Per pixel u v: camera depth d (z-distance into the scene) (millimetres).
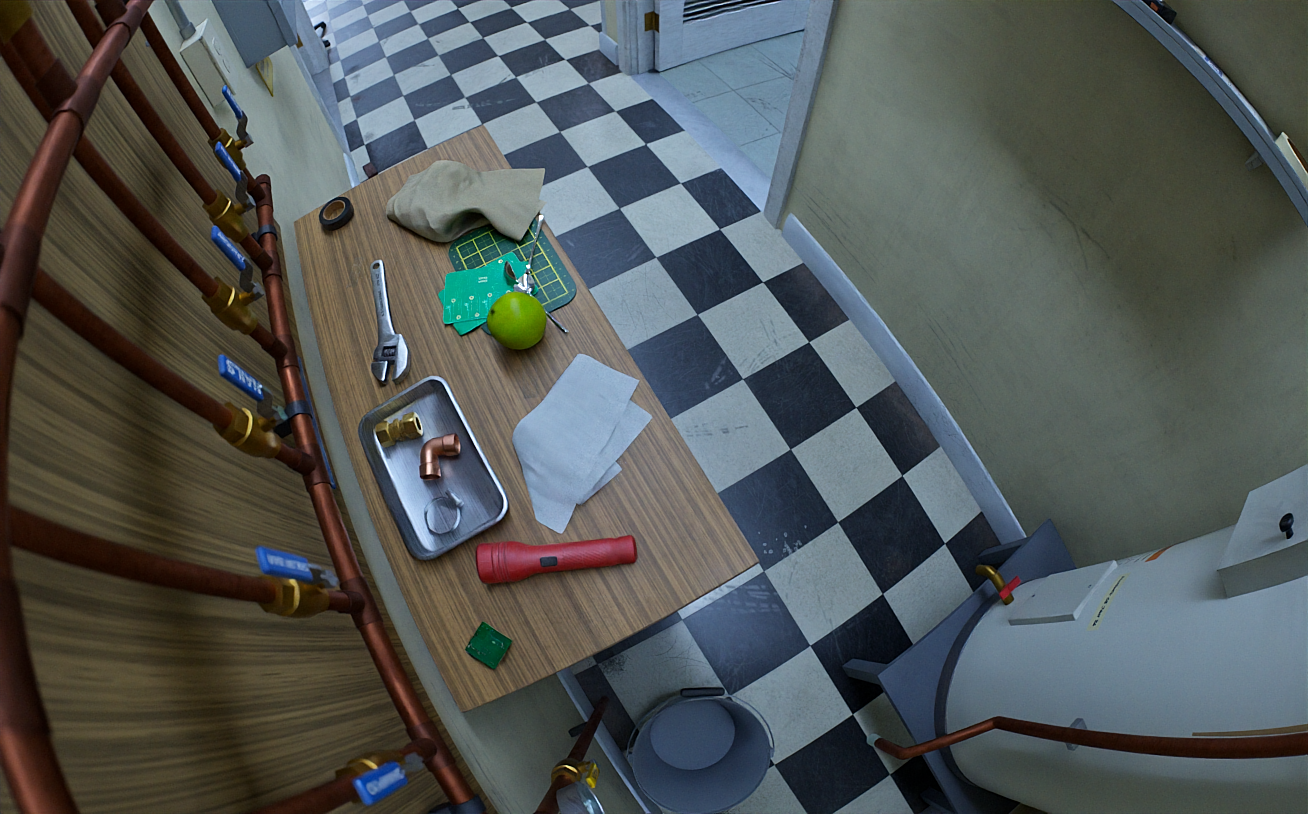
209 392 354
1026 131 736
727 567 570
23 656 51
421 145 1962
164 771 125
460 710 507
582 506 601
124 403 234
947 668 894
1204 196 443
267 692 243
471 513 596
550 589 564
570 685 1127
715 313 1612
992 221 930
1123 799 310
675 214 1766
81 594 138
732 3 2108
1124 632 464
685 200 1790
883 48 936
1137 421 742
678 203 1785
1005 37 656
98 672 123
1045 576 925
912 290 1284
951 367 1268
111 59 163
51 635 105
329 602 330
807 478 1408
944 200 1030
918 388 1421
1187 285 541
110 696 122
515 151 1915
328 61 2313
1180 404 624
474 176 798
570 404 639
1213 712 228
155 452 252
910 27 836
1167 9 300
